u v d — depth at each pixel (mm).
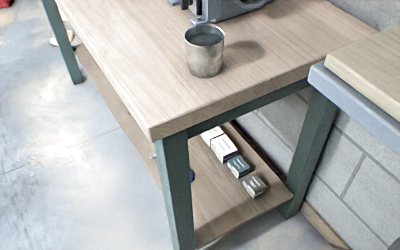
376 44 404
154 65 748
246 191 1315
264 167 1384
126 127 1534
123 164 1663
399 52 394
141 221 1472
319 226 1404
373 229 1142
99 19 867
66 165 1665
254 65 742
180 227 1012
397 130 345
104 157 1692
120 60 761
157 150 781
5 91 2010
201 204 1283
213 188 1326
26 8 2594
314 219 1415
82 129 1810
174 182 835
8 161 1687
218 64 705
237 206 1276
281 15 864
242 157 1418
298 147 1160
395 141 350
